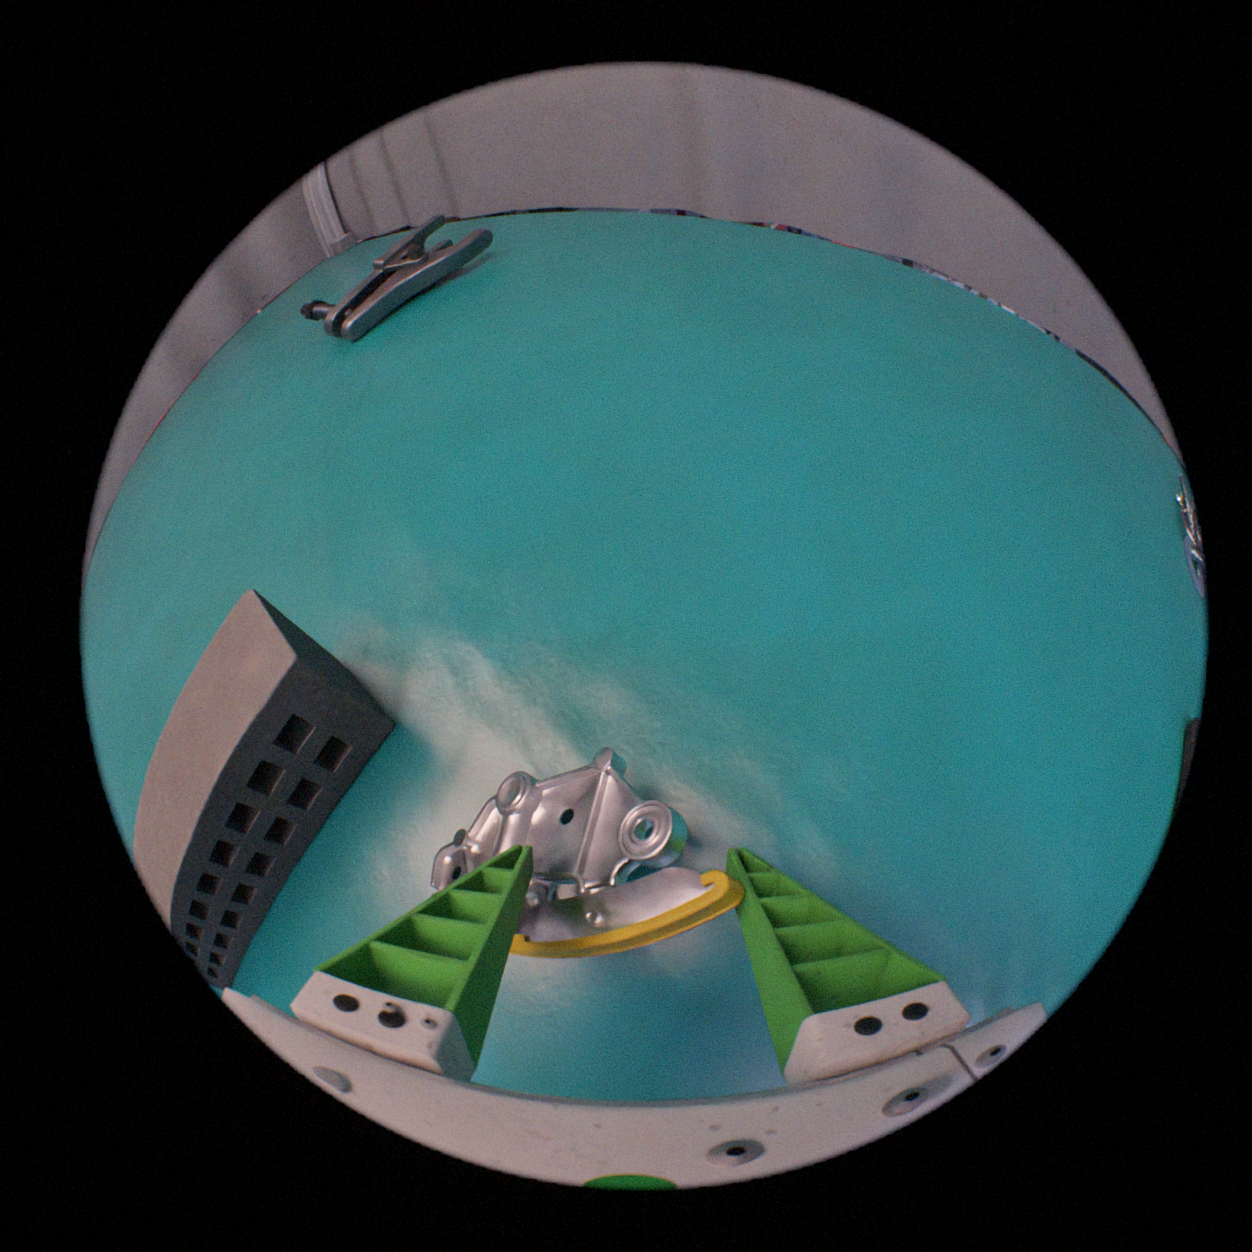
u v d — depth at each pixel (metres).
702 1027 0.130
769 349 0.271
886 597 0.191
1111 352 0.231
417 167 0.461
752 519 0.215
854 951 0.084
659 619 0.199
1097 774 0.140
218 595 0.248
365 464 0.272
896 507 0.209
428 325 0.350
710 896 0.102
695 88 0.235
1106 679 0.157
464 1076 0.053
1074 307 0.231
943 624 0.182
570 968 0.144
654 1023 0.132
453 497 0.245
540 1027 0.134
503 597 0.213
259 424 0.340
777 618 0.193
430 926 0.086
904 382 0.248
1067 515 0.196
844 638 0.185
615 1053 0.128
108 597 0.306
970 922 0.130
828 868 0.150
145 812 0.114
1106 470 0.206
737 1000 0.133
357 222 0.614
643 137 0.338
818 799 0.161
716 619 0.196
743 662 0.187
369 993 0.057
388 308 0.370
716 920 0.147
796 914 0.101
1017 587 0.184
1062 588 0.180
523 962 0.146
